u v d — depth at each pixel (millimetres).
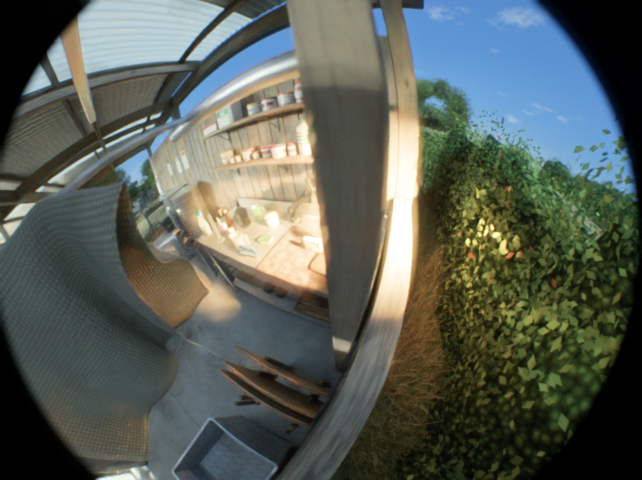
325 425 214
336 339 341
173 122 147
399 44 318
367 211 110
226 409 740
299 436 591
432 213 2295
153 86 616
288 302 1538
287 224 1337
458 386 432
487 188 906
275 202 1466
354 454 367
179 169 1953
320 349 1294
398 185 939
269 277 1094
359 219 117
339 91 65
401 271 577
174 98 1038
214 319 1572
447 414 316
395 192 999
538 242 272
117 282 77
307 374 1106
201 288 337
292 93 659
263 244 1186
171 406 543
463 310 835
